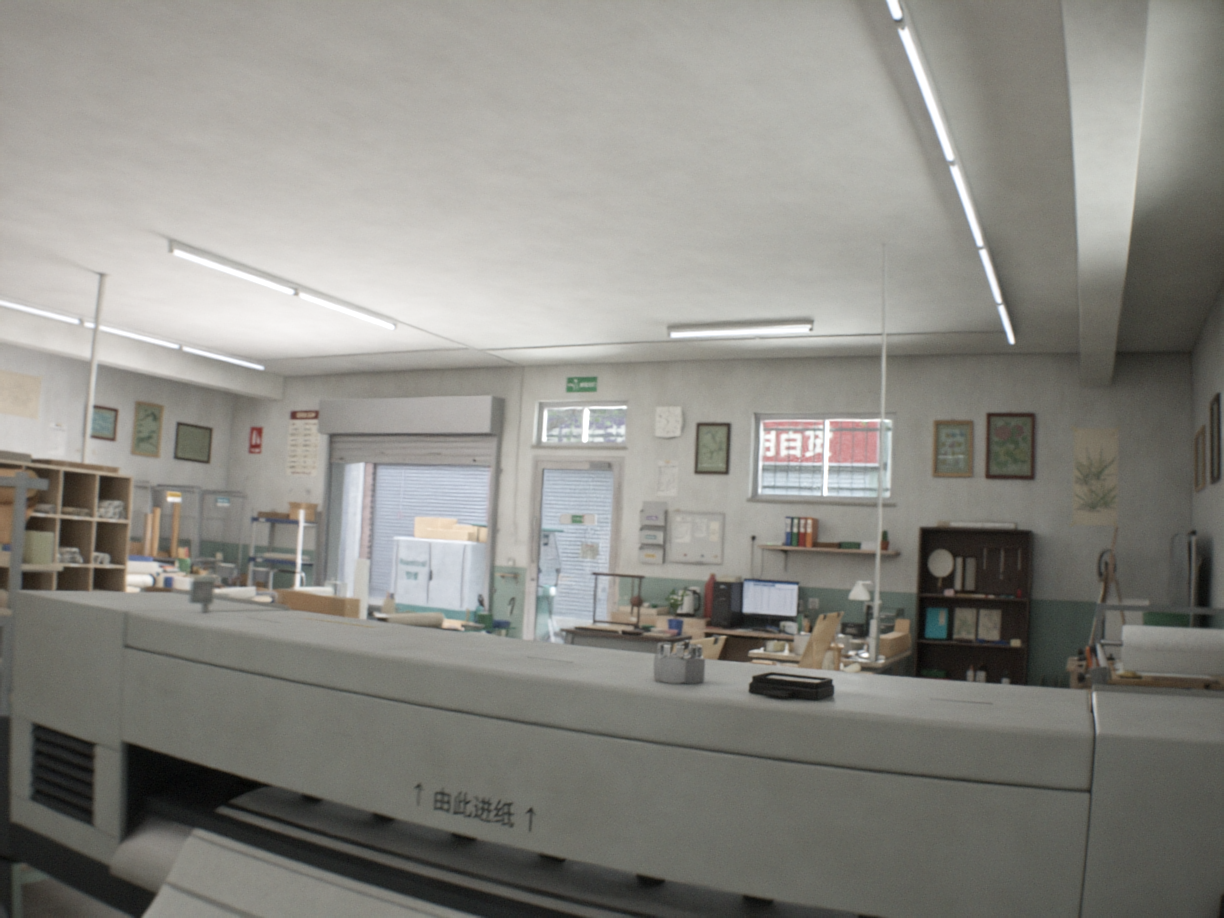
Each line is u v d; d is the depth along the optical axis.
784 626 8.379
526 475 9.964
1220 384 5.707
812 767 0.833
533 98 3.970
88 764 1.268
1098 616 4.231
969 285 6.159
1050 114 3.685
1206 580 6.228
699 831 0.872
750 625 8.793
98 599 1.372
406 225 5.722
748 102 3.881
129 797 1.245
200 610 1.371
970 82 3.515
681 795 0.883
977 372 8.092
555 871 1.086
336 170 4.864
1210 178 4.056
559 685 0.949
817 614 8.531
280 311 8.130
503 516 10.043
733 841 0.857
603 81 3.785
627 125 4.188
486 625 6.159
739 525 8.925
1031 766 0.752
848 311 7.077
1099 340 6.117
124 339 9.515
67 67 3.681
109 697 1.253
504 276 6.747
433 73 3.775
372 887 1.076
